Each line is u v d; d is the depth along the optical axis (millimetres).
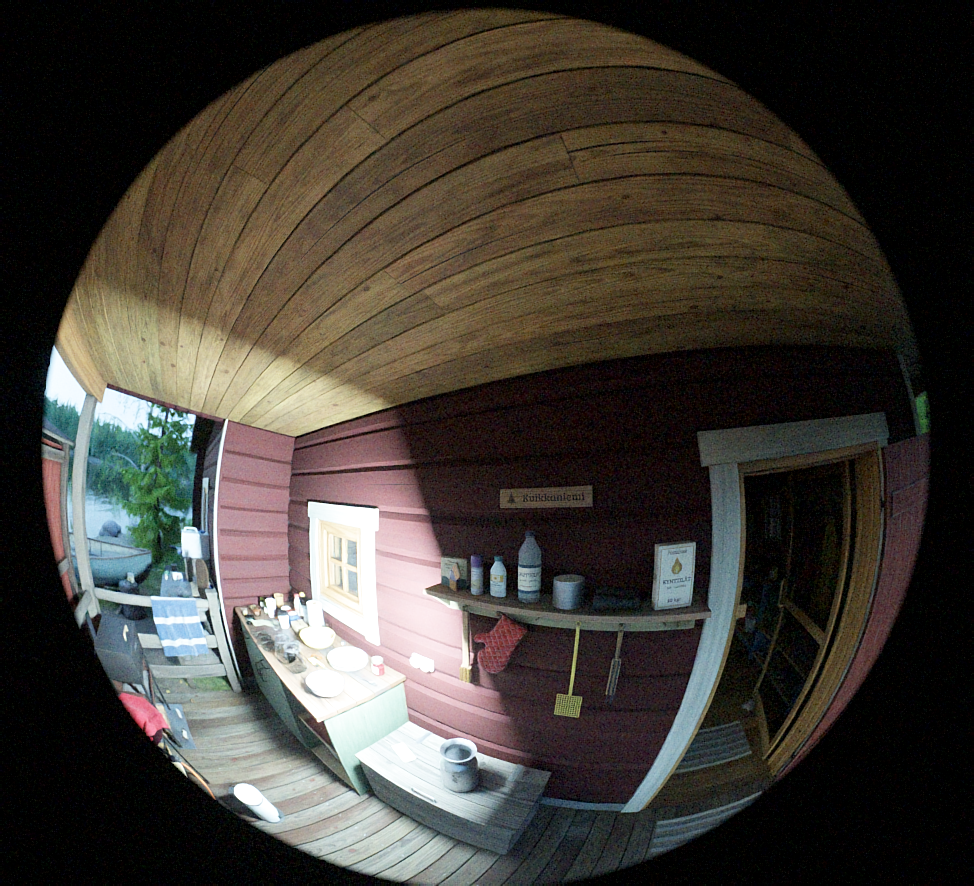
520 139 232
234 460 1606
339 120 143
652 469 823
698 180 210
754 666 1094
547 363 1027
